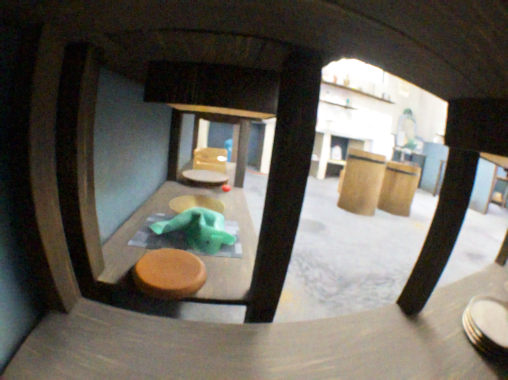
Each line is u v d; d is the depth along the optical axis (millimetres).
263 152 3395
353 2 171
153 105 1086
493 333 195
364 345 338
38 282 280
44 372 153
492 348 169
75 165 366
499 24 74
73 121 346
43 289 285
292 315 689
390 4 149
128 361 258
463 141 308
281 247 447
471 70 188
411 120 4148
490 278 461
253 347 348
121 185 810
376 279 908
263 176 3173
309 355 328
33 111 224
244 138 1473
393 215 1973
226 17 262
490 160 411
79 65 321
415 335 331
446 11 113
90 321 313
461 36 135
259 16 251
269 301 481
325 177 3788
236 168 1514
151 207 983
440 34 156
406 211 1929
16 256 251
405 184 1900
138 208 1033
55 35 220
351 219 1768
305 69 370
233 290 523
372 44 257
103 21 245
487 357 163
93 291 436
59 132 346
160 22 276
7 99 212
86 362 219
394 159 4315
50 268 278
